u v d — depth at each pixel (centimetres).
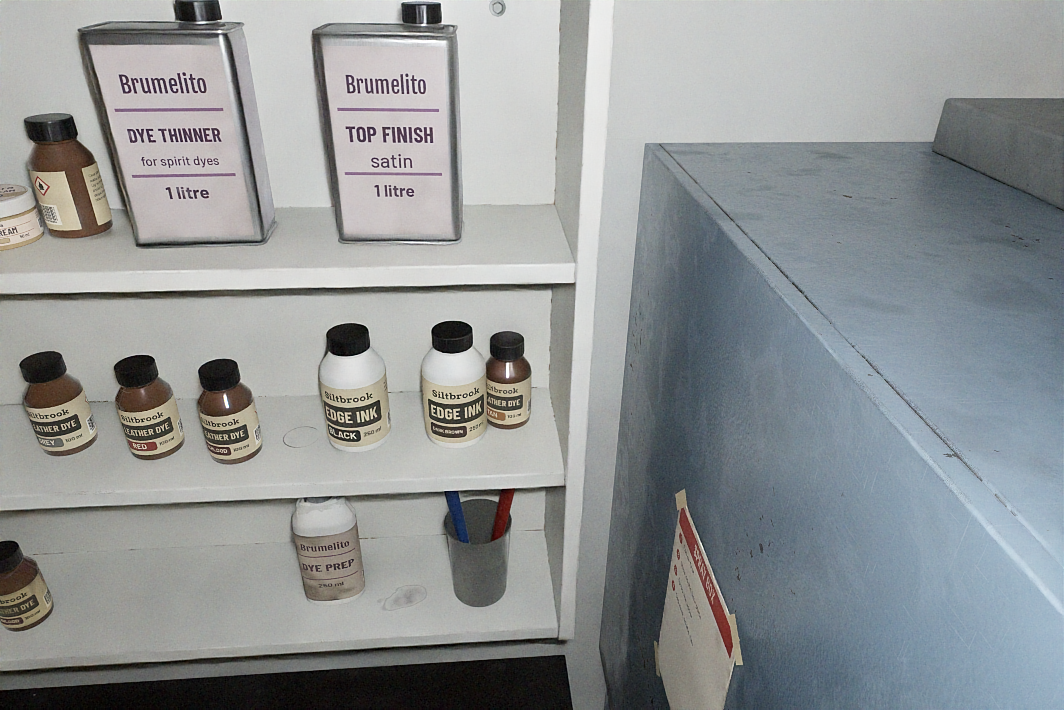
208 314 76.5
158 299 75.2
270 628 81.3
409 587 86.8
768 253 46.7
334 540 79.4
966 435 29.6
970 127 65.1
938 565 27.7
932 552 28.1
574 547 75.5
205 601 84.4
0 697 101.5
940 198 57.6
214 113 56.7
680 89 70.0
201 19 54.8
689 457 59.8
